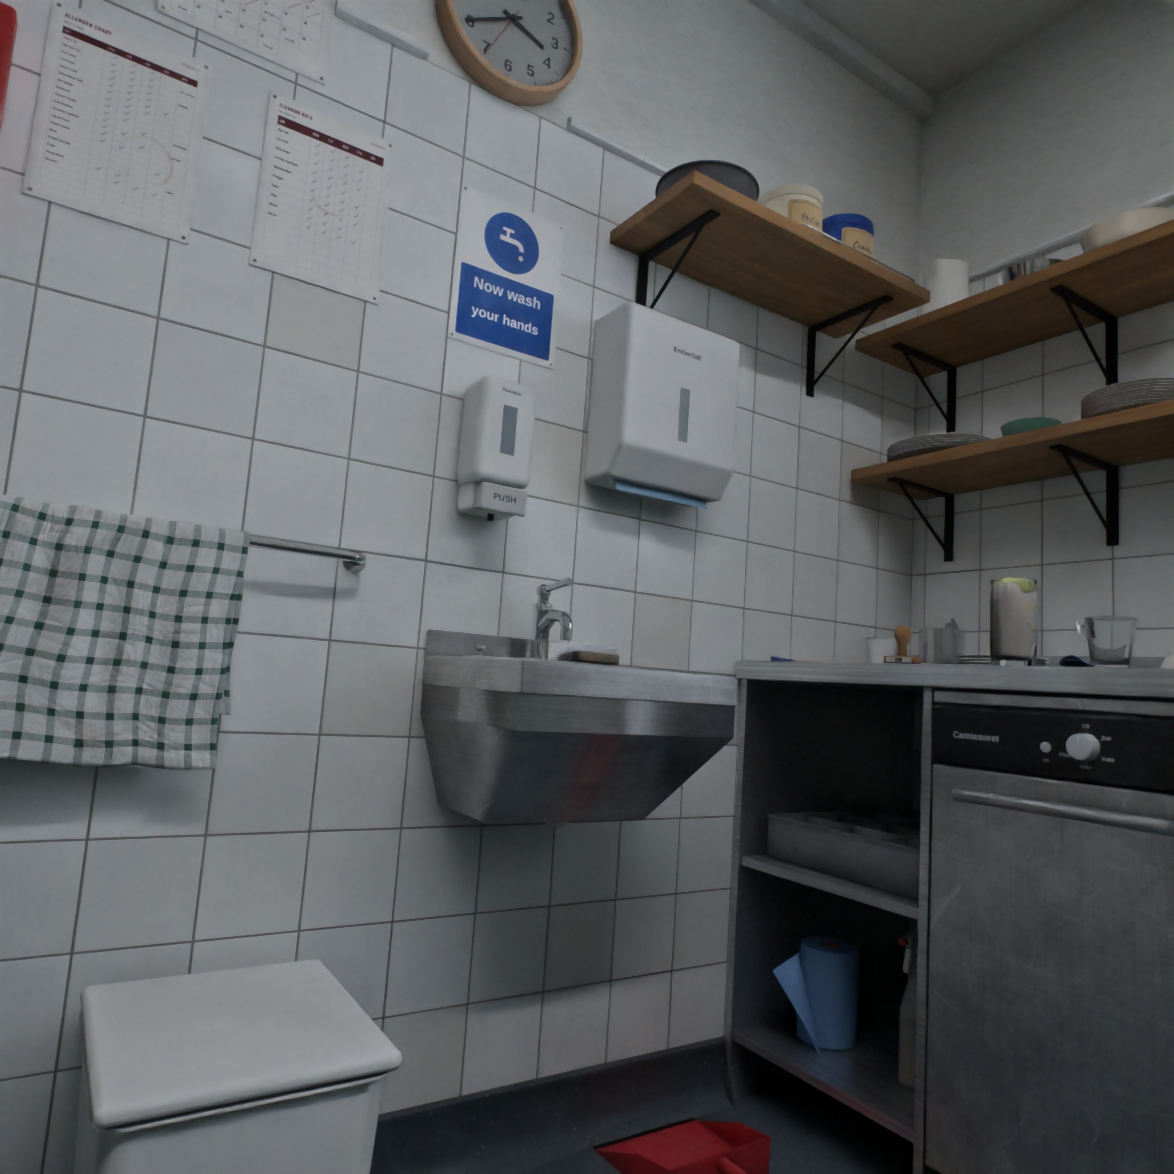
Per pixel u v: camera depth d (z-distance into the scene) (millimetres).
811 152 2087
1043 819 1258
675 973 1700
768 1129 1631
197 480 1261
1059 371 1940
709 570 1816
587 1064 1573
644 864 1674
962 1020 1325
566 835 1578
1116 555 1785
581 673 1190
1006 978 1275
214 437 1278
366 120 1445
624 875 1645
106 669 1122
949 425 2155
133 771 1191
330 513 1369
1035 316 1859
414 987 1398
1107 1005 1155
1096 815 1140
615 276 1723
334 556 1301
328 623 1356
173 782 1218
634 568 1704
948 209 2250
